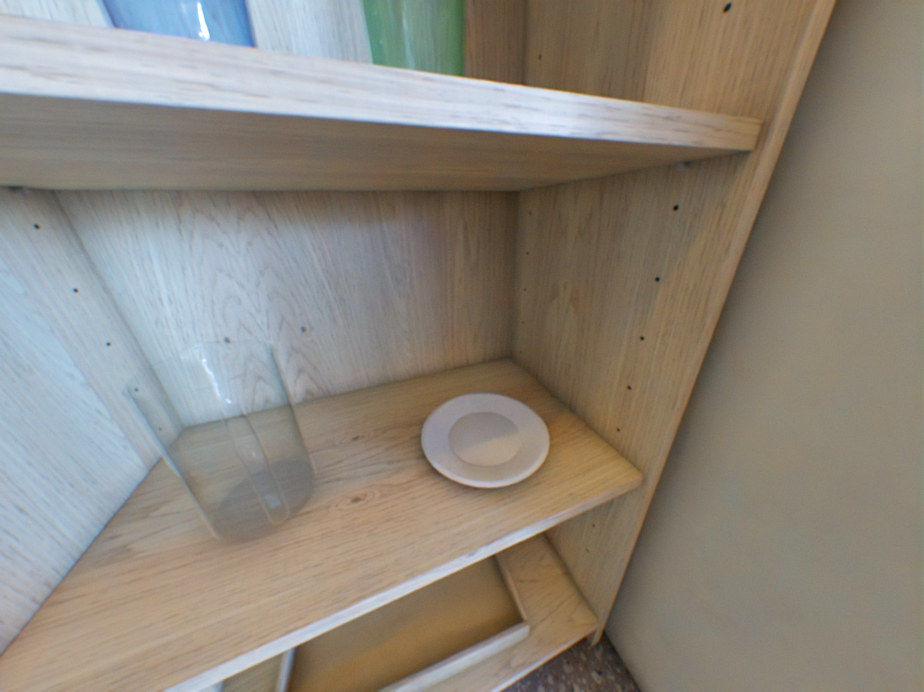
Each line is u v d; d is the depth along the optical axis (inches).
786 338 8.53
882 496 7.31
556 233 15.41
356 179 10.65
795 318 8.28
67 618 8.44
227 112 3.79
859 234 6.98
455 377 20.42
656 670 15.69
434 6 13.35
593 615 17.91
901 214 6.40
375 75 4.11
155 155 6.04
